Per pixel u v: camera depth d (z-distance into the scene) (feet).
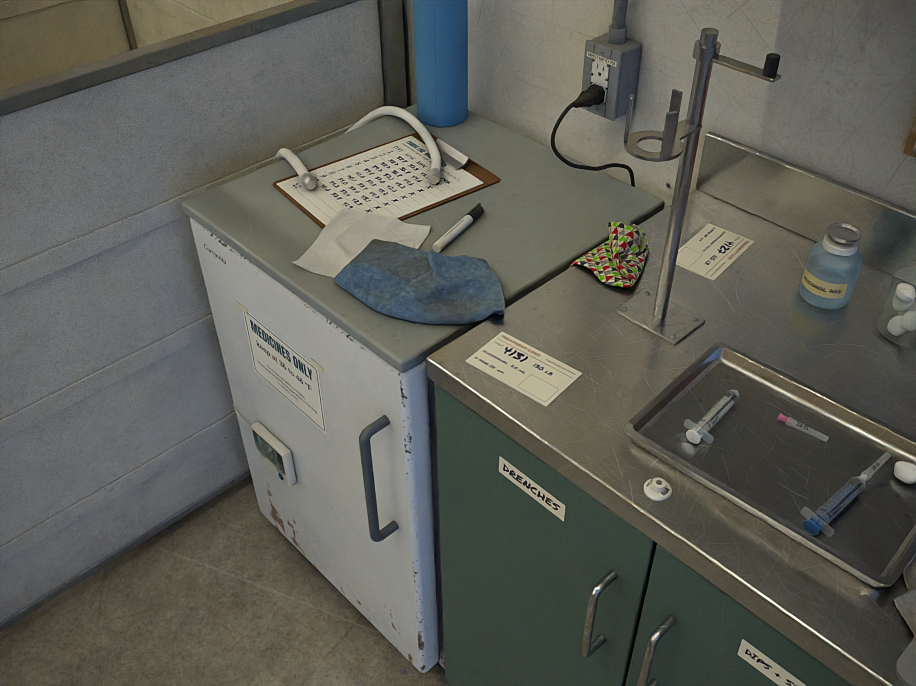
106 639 6.012
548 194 4.823
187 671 5.832
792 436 3.358
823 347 3.761
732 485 3.178
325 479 5.156
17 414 5.250
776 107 4.231
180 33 8.026
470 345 3.783
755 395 3.528
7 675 5.817
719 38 4.283
